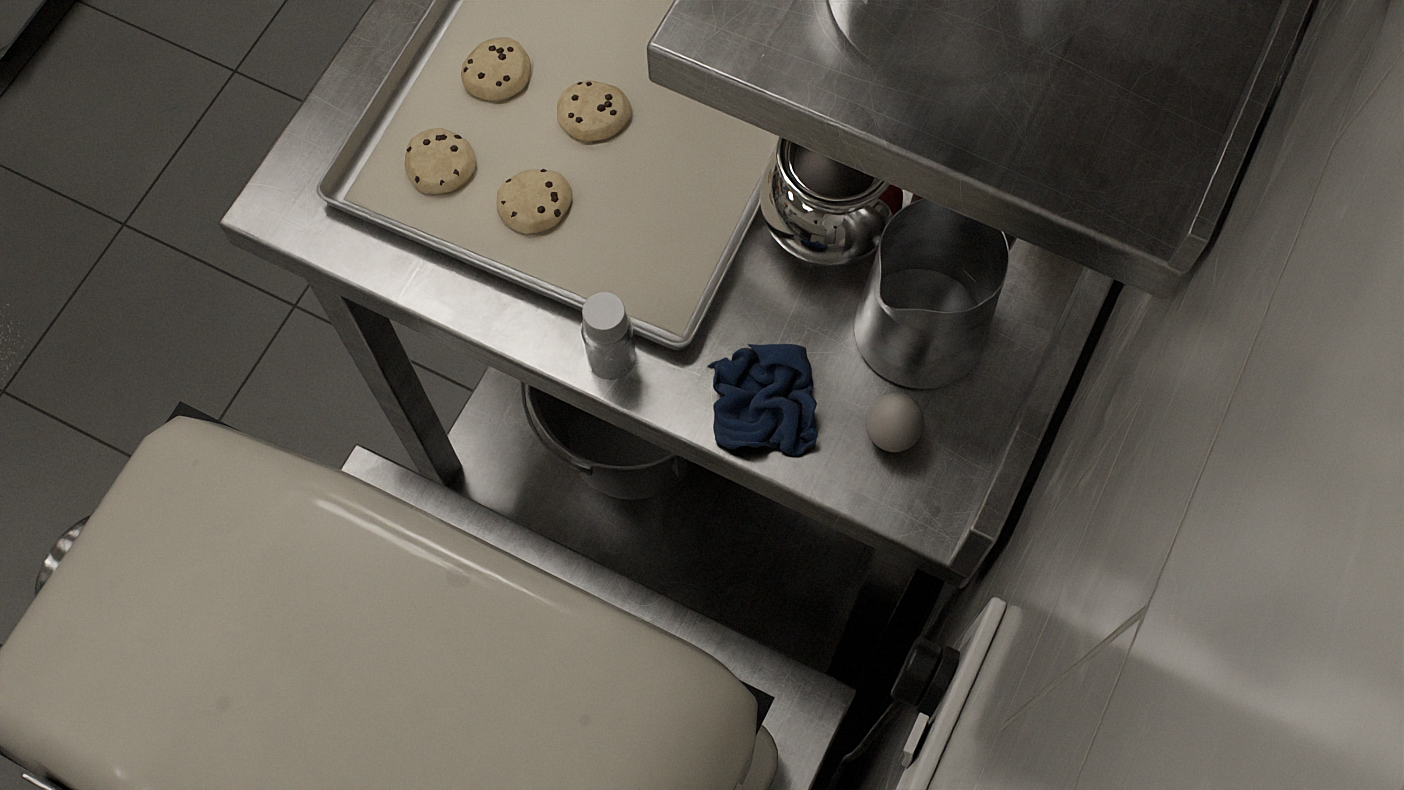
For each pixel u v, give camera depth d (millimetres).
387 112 1235
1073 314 1057
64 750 818
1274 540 274
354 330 1395
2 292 2179
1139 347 721
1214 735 252
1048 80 662
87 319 2161
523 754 792
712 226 1194
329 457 2080
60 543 925
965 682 761
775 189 1122
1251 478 319
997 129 653
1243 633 264
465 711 800
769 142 1221
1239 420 365
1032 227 650
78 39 2338
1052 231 646
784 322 1166
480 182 1210
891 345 1096
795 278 1180
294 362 2133
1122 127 653
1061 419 1061
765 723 1447
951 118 655
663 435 1137
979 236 1084
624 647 815
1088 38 670
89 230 2215
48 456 2085
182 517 870
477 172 1214
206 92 2300
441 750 793
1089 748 360
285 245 1195
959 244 1116
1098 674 397
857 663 1624
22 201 2234
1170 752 277
